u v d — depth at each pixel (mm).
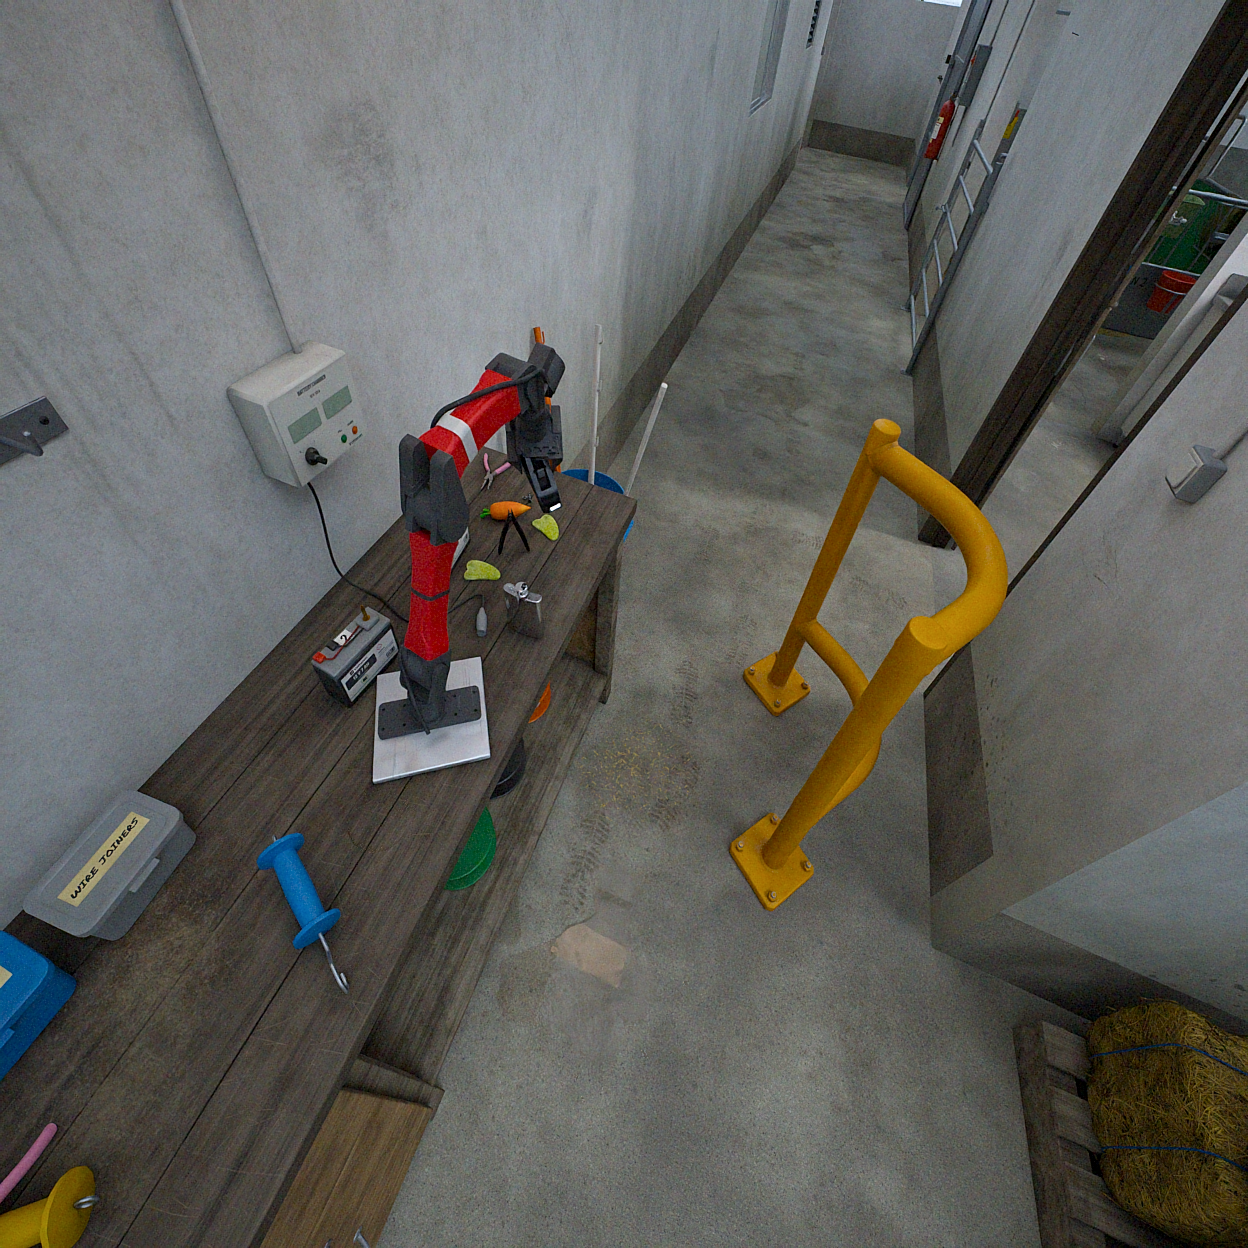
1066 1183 1270
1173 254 5157
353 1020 736
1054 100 2790
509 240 1499
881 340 4605
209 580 919
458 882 1507
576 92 1624
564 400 2191
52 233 616
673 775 1963
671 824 1850
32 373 632
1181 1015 1220
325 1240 832
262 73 780
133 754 875
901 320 4933
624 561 2632
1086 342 2144
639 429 3381
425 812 917
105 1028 707
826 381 4032
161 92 675
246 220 801
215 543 911
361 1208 949
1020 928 1432
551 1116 1361
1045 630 1571
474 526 1370
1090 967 1423
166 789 901
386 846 878
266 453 916
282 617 1094
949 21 8200
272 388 860
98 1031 704
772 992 1572
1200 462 1130
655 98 2234
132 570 797
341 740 983
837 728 2153
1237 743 933
